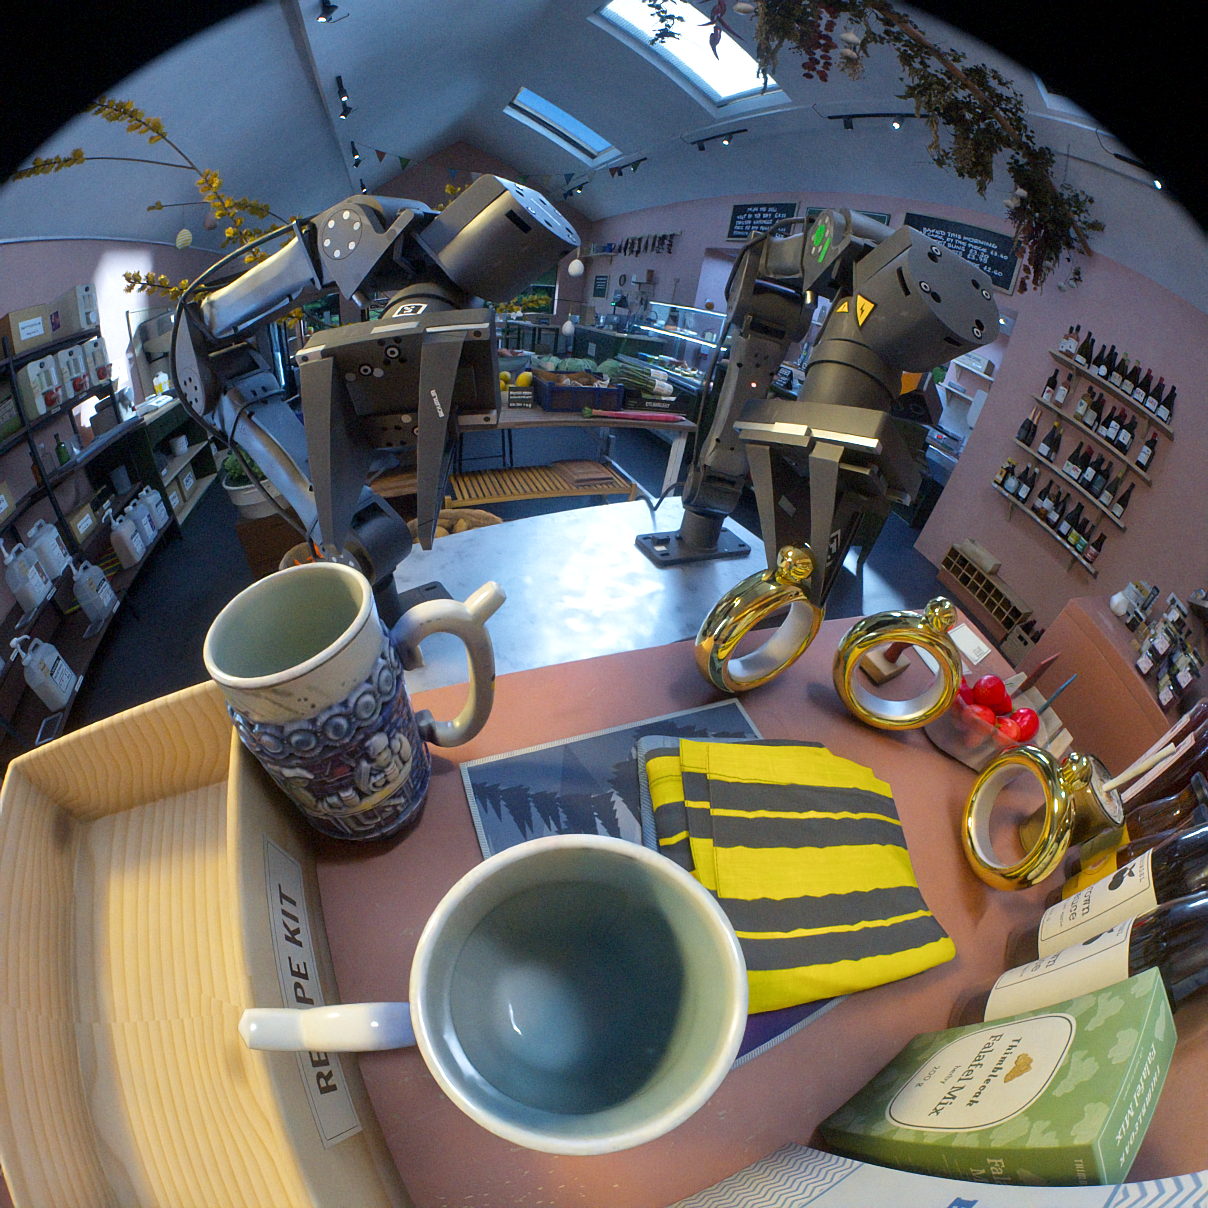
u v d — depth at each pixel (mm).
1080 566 1677
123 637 1538
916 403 213
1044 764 190
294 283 167
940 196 936
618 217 4518
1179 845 90
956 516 2550
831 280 158
